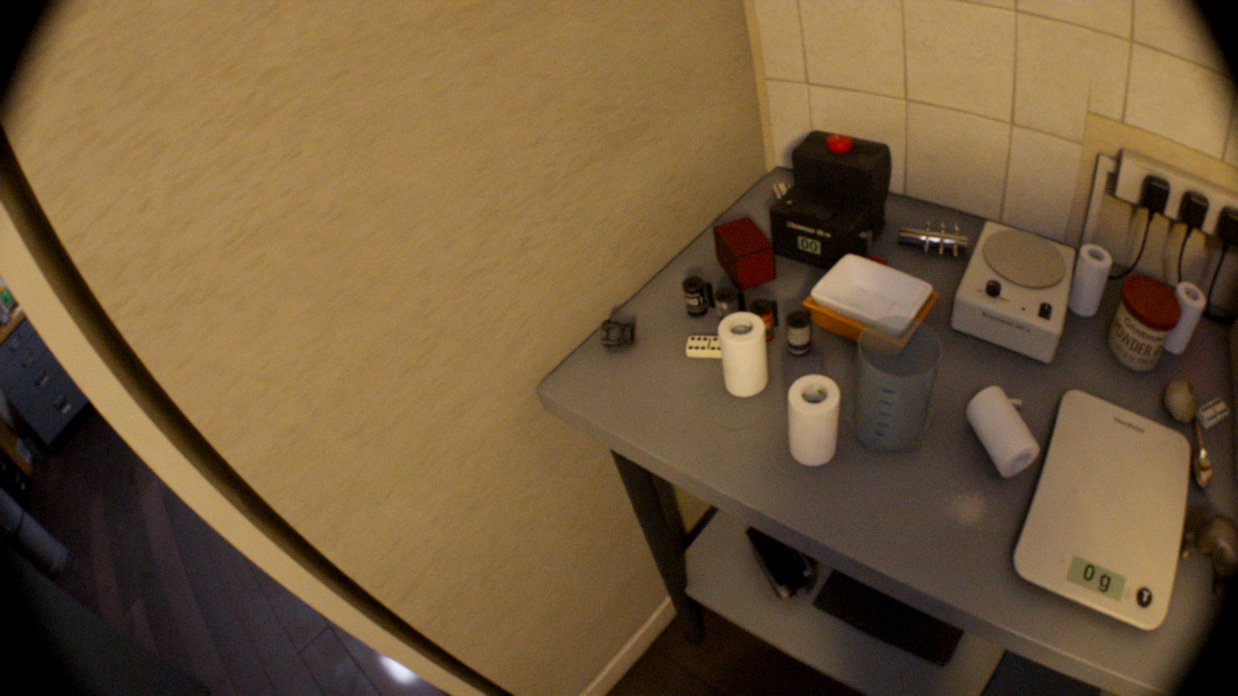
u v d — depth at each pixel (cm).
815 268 71.0
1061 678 65.0
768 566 94.8
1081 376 48.6
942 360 55.7
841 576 93.9
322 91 39.6
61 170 25.0
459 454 63.5
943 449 48.2
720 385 60.7
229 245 37.9
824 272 70.1
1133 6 37.7
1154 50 38.7
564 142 60.7
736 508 51.5
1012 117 59.0
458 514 66.1
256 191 38.3
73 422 246.4
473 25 47.5
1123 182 49.4
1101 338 51.0
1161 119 42.7
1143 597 29.0
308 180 41.5
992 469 45.0
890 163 70.9
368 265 48.4
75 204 26.7
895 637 82.3
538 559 80.8
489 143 53.7
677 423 58.3
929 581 39.7
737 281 70.1
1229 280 44.4
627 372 65.1
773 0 71.8
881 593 89.3
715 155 82.0
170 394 36.7
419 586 64.4
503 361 64.4
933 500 44.8
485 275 58.8
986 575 38.2
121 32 25.0
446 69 47.3
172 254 34.3
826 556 46.0
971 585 38.1
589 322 73.1
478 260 57.5
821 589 93.8
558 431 75.3
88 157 26.5
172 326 35.7
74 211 26.8
